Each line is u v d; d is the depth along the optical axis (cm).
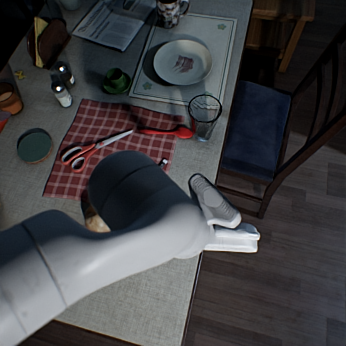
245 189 158.8
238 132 119.8
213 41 102.9
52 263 19.3
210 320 132.7
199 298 136.6
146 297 69.0
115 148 86.1
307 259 142.9
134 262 22.6
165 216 22.9
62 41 102.4
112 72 94.1
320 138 83.6
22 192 80.9
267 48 182.8
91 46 103.7
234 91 94.0
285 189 158.3
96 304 68.6
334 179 160.1
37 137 86.9
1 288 17.7
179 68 97.2
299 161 96.6
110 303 68.7
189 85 94.9
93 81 97.0
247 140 118.0
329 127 79.2
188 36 104.2
